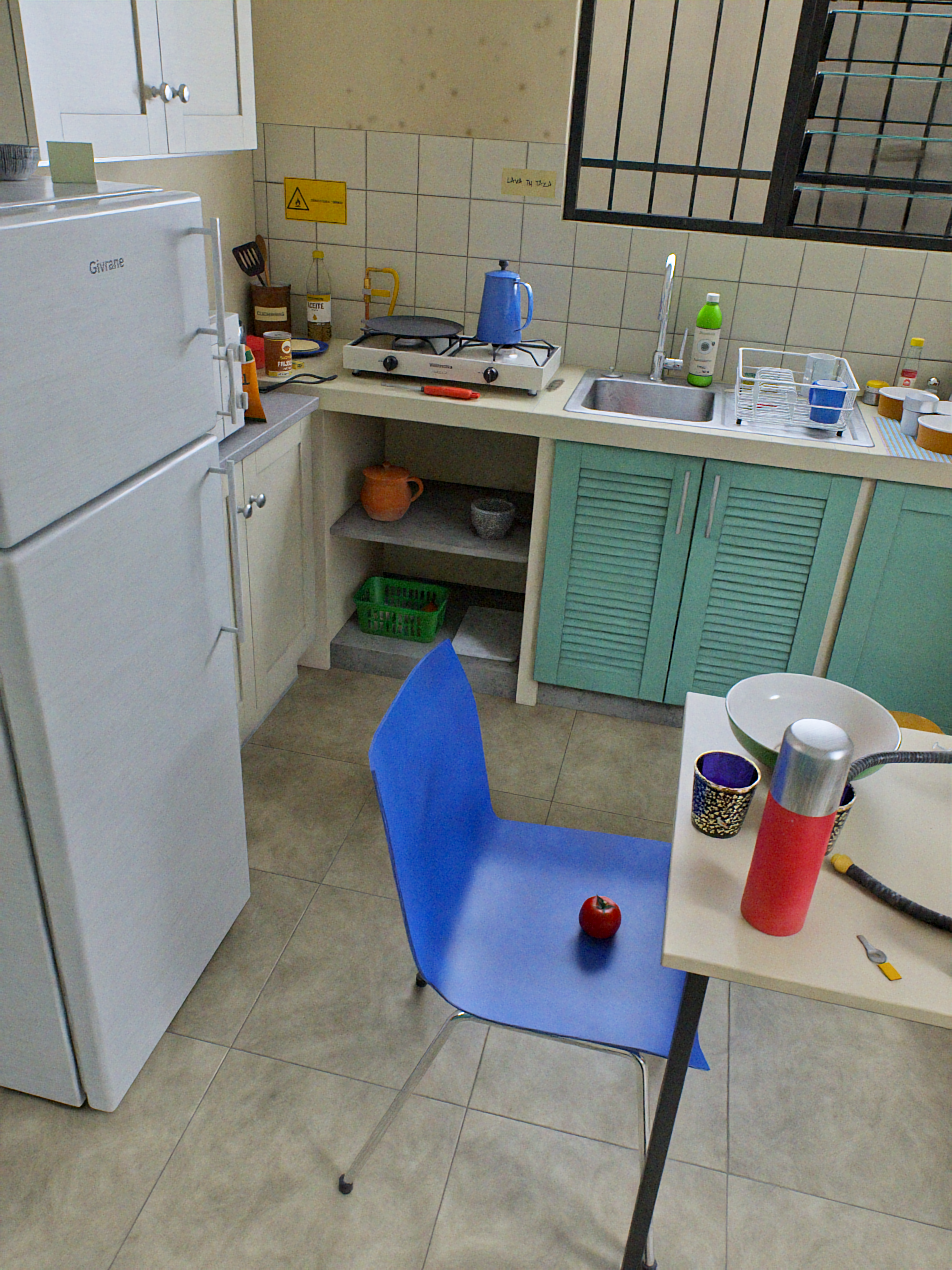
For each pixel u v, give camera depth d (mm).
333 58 2773
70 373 1226
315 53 2778
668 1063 1259
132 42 1811
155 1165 1633
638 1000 1423
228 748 1884
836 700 1521
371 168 2883
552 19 2607
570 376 2862
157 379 1425
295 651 2782
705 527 2552
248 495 2312
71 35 1646
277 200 2989
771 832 1105
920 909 1187
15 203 1176
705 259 2785
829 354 2822
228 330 2131
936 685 2610
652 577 2654
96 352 1271
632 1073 1841
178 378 1482
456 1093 1783
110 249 1265
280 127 2891
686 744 1501
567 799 2561
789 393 2662
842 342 2800
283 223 3017
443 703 1569
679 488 2521
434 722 1537
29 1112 1704
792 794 1067
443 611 3127
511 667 2968
